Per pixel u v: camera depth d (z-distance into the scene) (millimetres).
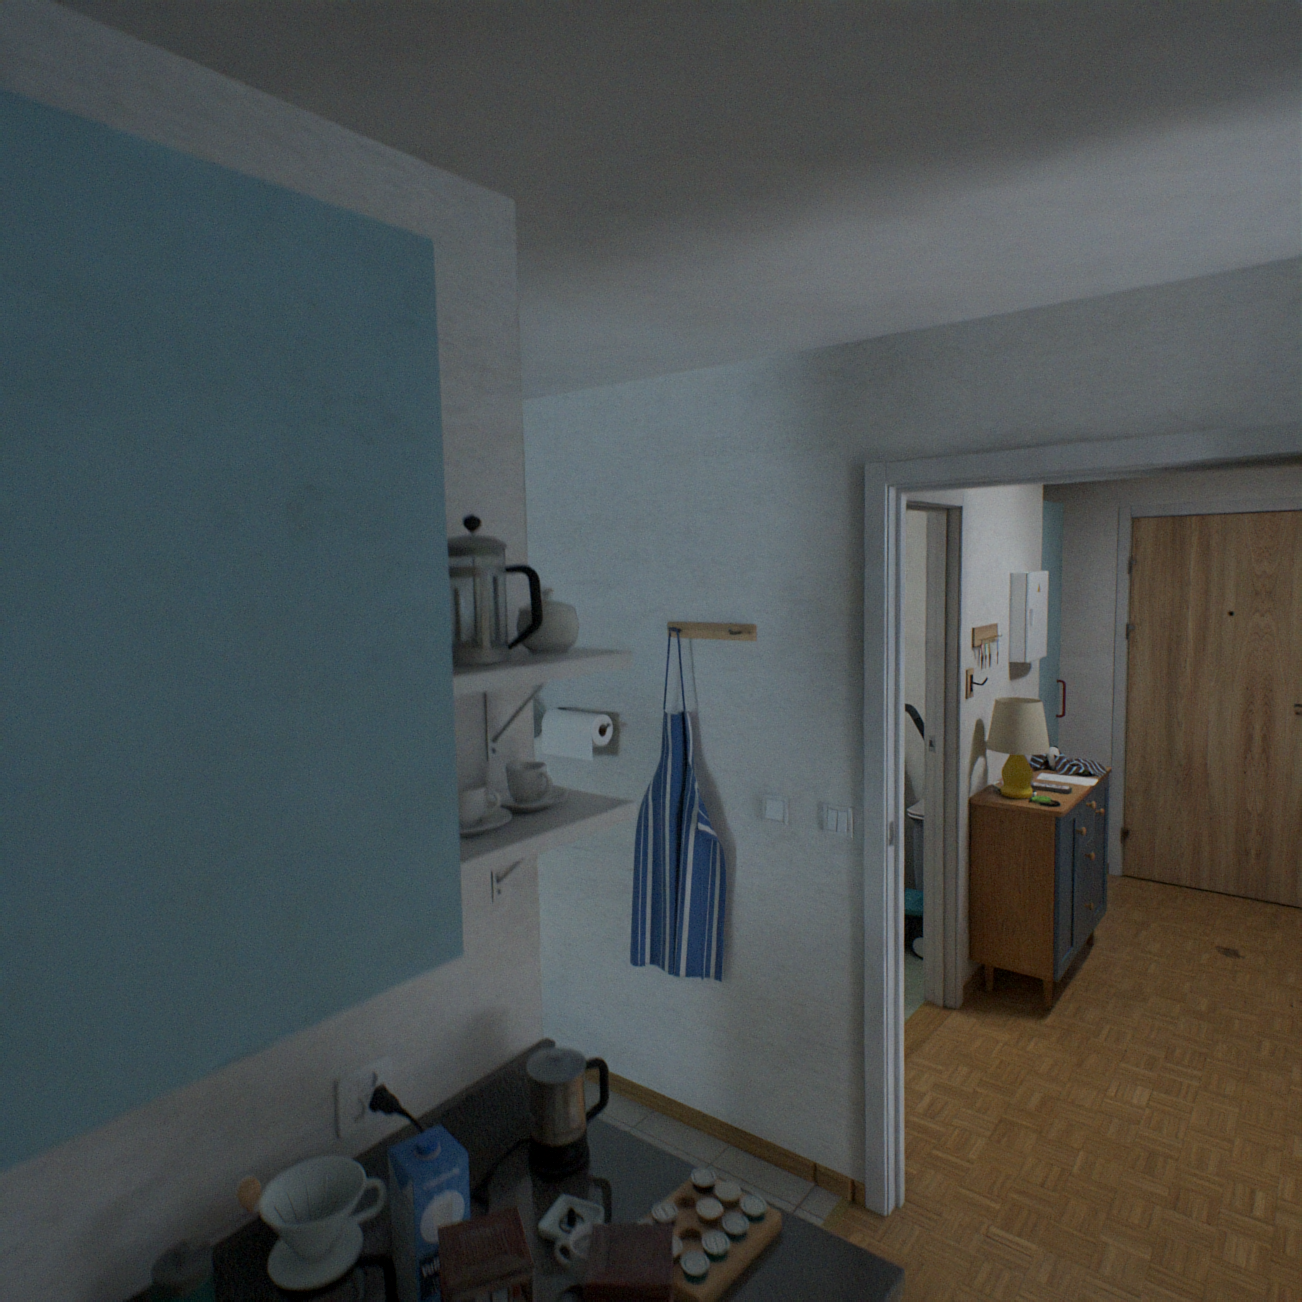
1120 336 1993
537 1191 1320
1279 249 1748
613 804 1348
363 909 835
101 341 645
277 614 756
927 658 3595
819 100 1130
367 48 1001
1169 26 1000
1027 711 3592
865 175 1351
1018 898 3614
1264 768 4670
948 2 942
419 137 1205
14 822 615
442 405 1318
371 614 828
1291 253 1774
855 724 2459
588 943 3160
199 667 707
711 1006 2850
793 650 2557
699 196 1412
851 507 2411
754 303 2001
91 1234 995
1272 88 1142
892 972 2490
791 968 2655
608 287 1864
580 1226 1175
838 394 2407
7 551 606
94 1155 993
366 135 1198
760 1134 2777
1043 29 995
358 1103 1254
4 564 605
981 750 3804
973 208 1491
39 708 624
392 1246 1140
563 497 3049
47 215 617
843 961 2547
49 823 632
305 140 1135
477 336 1365
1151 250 1726
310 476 775
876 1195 2535
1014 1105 3021
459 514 1351
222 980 733
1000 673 3969
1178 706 4878
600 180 1347
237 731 733
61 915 640
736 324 2175
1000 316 2141
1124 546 4956
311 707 784
